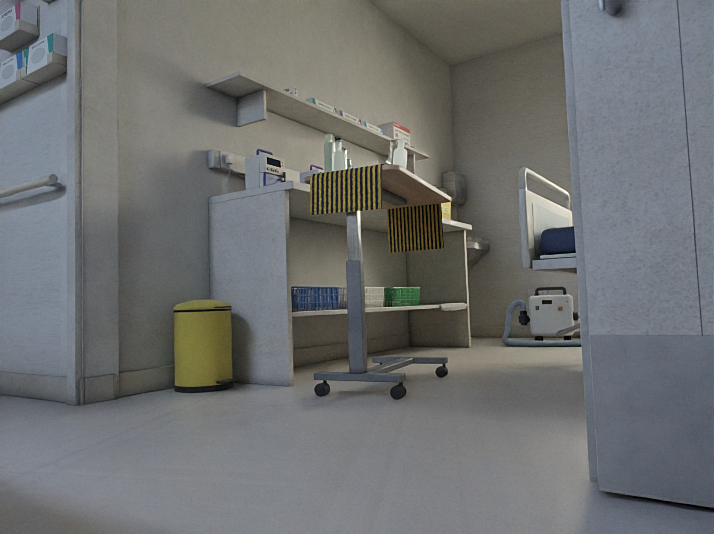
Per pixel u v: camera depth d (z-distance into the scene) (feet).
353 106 12.674
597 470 3.288
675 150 2.985
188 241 8.556
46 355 7.452
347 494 3.337
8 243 8.173
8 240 8.177
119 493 3.499
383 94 13.848
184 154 8.601
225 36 9.489
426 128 15.749
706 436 2.856
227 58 9.494
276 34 10.602
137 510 3.191
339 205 6.798
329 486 3.495
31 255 7.776
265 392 7.396
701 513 2.869
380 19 13.970
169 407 6.512
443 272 13.620
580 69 3.276
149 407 6.558
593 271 3.196
